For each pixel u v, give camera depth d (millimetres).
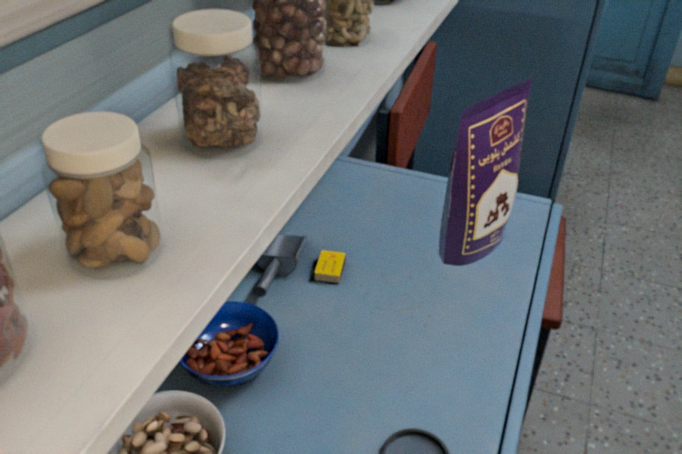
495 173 898
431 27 941
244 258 502
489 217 934
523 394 782
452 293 919
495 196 925
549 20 1500
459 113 1704
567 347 1911
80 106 587
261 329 824
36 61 527
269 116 686
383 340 842
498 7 1524
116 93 630
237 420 737
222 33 550
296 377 789
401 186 1141
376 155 1269
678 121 3117
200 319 455
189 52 559
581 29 1486
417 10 977
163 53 688
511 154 914
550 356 1880
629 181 2666
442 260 972
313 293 912
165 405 715
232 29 559
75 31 554
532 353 836
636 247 2308
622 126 3061
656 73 3226
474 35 1579
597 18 1463
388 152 1252
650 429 1685
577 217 2449
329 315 877
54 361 409
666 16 3077
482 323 872
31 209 540
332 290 918
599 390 1784
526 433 1665
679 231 2393
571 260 2240
